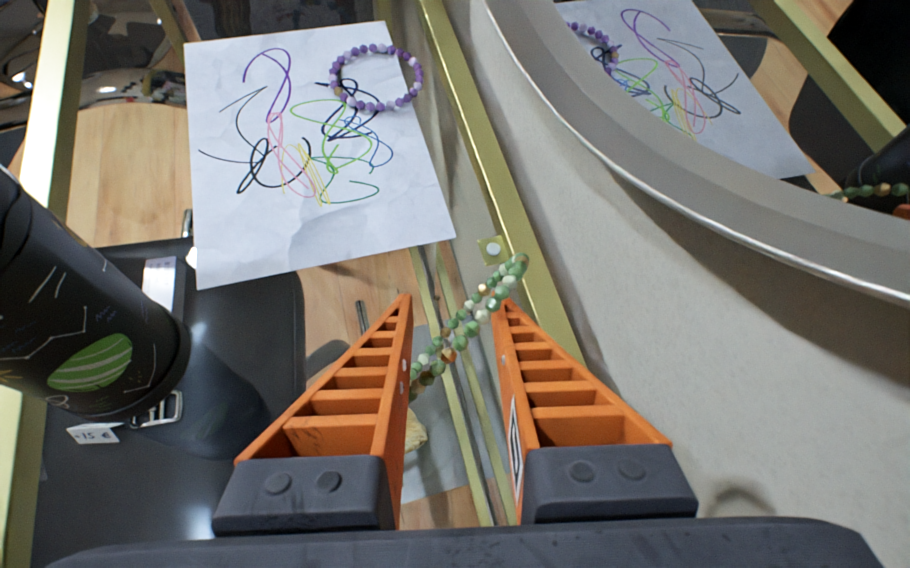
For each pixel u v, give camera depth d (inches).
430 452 40.47
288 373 25.74
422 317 46.24
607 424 4.02
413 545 2.75
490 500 36.60
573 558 2.67
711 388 8.47
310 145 13.99
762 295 6.92
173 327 10.40
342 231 12.73
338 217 12.92
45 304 6.94
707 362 8.43
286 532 3.28
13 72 55.76
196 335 24.99
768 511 7.72
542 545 2.73
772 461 7.41
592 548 2.71
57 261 7.01
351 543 2.77
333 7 30.06
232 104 14.51
